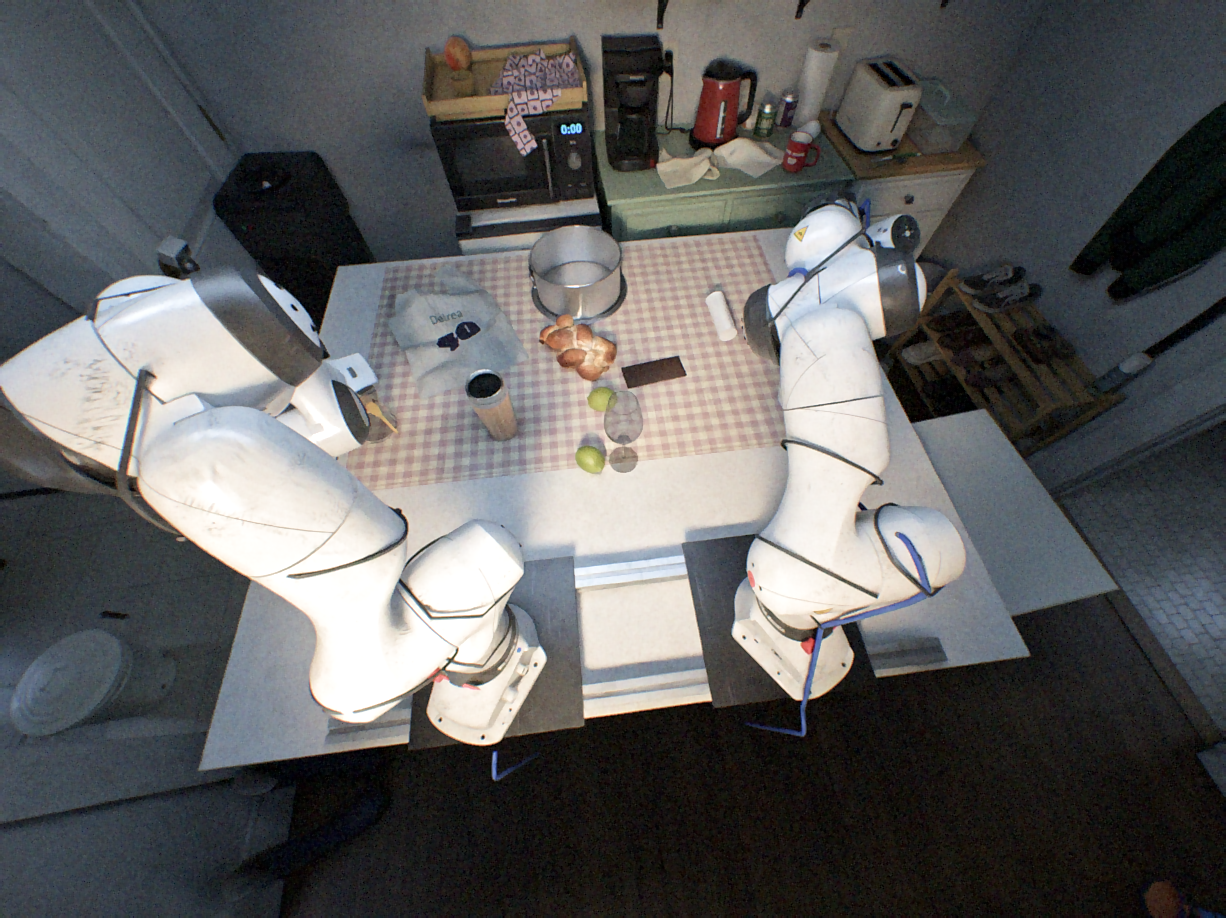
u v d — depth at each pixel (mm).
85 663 1382
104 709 1386
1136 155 1431
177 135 1368
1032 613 1689
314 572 359
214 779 1168
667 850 1366
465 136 1303
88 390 300
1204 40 1252
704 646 808
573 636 819
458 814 1413
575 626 827
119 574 1791
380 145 1671
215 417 316
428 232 1989
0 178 894
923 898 1309
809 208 712
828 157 1621
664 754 1484
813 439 503
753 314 600
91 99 1122
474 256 1404
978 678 1585
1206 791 1424
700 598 849
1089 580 1148
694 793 1433
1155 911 1274
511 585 532
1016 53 1734
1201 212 1268
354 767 1430
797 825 1392
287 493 330
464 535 518
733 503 993
